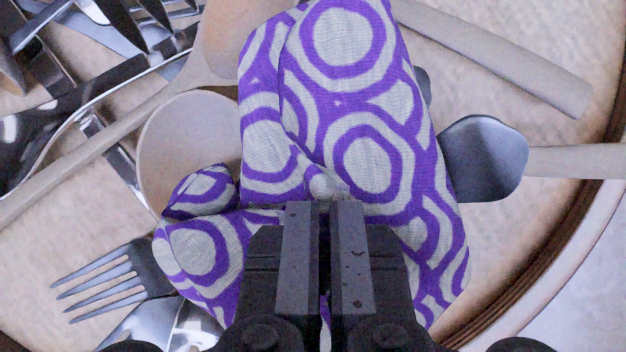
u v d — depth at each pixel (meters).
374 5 0.112
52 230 0.179
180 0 0.161
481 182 0.114
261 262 0.098
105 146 0.154
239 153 0.158
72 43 0.171
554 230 0.169
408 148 0.110
